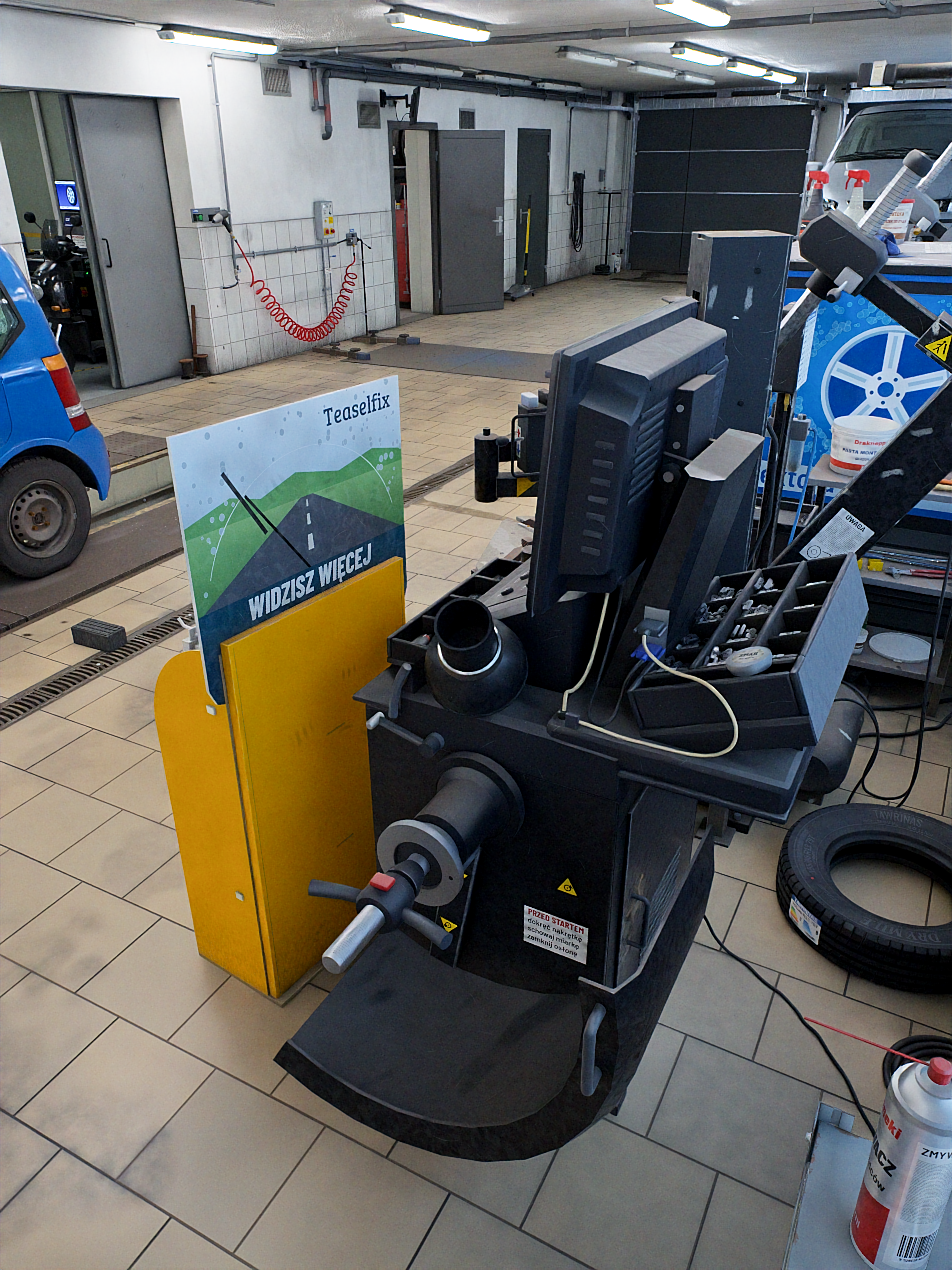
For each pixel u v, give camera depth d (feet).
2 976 7.577
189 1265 5.614
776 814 4.777
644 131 49.883
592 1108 4.260
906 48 30.202
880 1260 2.735
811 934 7.704
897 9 20.244
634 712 5.023
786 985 7.437
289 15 21.521
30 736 10.692
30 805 9.557
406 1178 6.062
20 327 13.487
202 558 5.641
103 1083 6.700
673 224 51.043
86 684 11.736
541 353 31.124
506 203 41.774
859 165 34.391
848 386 11.254
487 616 5.028
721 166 48.820
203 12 21.098
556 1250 5.670
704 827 9.118
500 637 5.206
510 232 42.657
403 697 5.634
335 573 6.687
